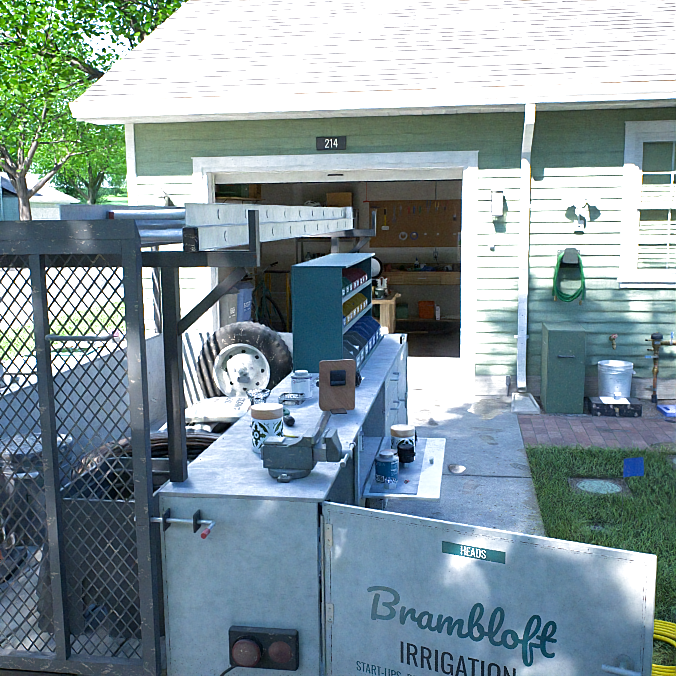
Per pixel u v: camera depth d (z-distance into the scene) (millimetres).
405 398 4526
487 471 5523
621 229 7400
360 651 2192
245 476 2352
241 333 5035
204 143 7869
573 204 7292
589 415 7006
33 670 2385
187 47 8722
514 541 1951
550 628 1943
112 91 7682
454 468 5596
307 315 3826
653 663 3151
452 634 2061
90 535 2273
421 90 6956
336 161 7684
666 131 7206
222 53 8413
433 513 4765
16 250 2141
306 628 2227
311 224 3797
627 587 1847
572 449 5943
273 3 10029
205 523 2191
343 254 4807
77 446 4128
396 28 8678
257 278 12175
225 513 2212
